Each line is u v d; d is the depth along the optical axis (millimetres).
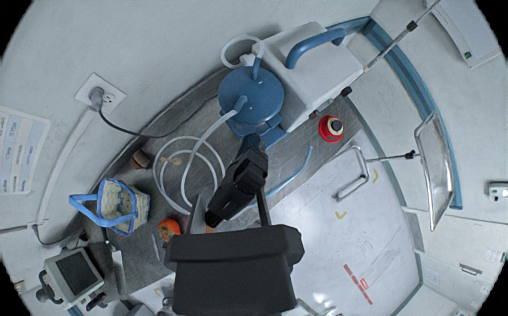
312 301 1219
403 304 1139
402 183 1199
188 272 84
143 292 1161
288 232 107
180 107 455
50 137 145
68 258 272
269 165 473
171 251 95
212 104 485
